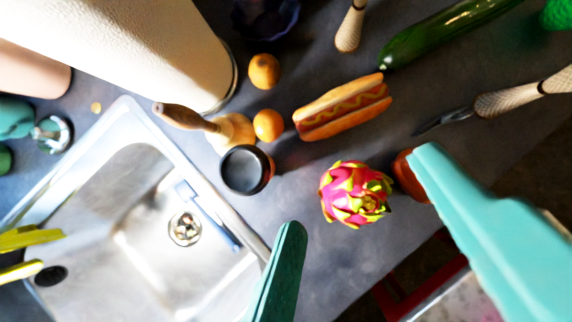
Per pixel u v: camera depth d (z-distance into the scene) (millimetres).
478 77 283
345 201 194
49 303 352
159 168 469
